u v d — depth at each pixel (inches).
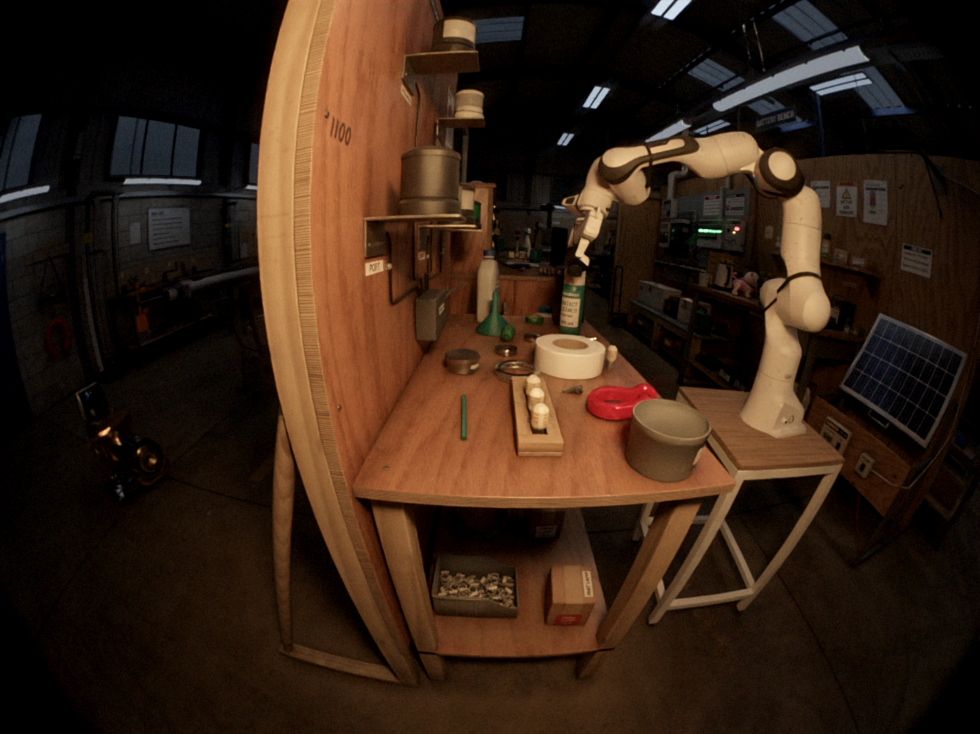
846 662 16.06
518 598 29.35
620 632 22.12
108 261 84.11
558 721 22.33
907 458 34.60
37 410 43.16
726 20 110.61
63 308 58.59
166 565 30.05
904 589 19.64
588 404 22.19
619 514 53.63
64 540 19.39
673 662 27.38
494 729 21.58
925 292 29.86
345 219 12.62
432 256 33.01
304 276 10.55
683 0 70.59
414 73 17.42
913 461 32.58
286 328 11.23
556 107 376.07
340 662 25.77
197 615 25.33
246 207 196.05
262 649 25.12
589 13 157.41
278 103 8.00
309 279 10.60
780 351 25.66
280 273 10.46
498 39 201.86
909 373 31.24
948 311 23.51
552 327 43.34
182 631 21.85
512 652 23.58
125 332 103.69
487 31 187.26
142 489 42.11
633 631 32.71
